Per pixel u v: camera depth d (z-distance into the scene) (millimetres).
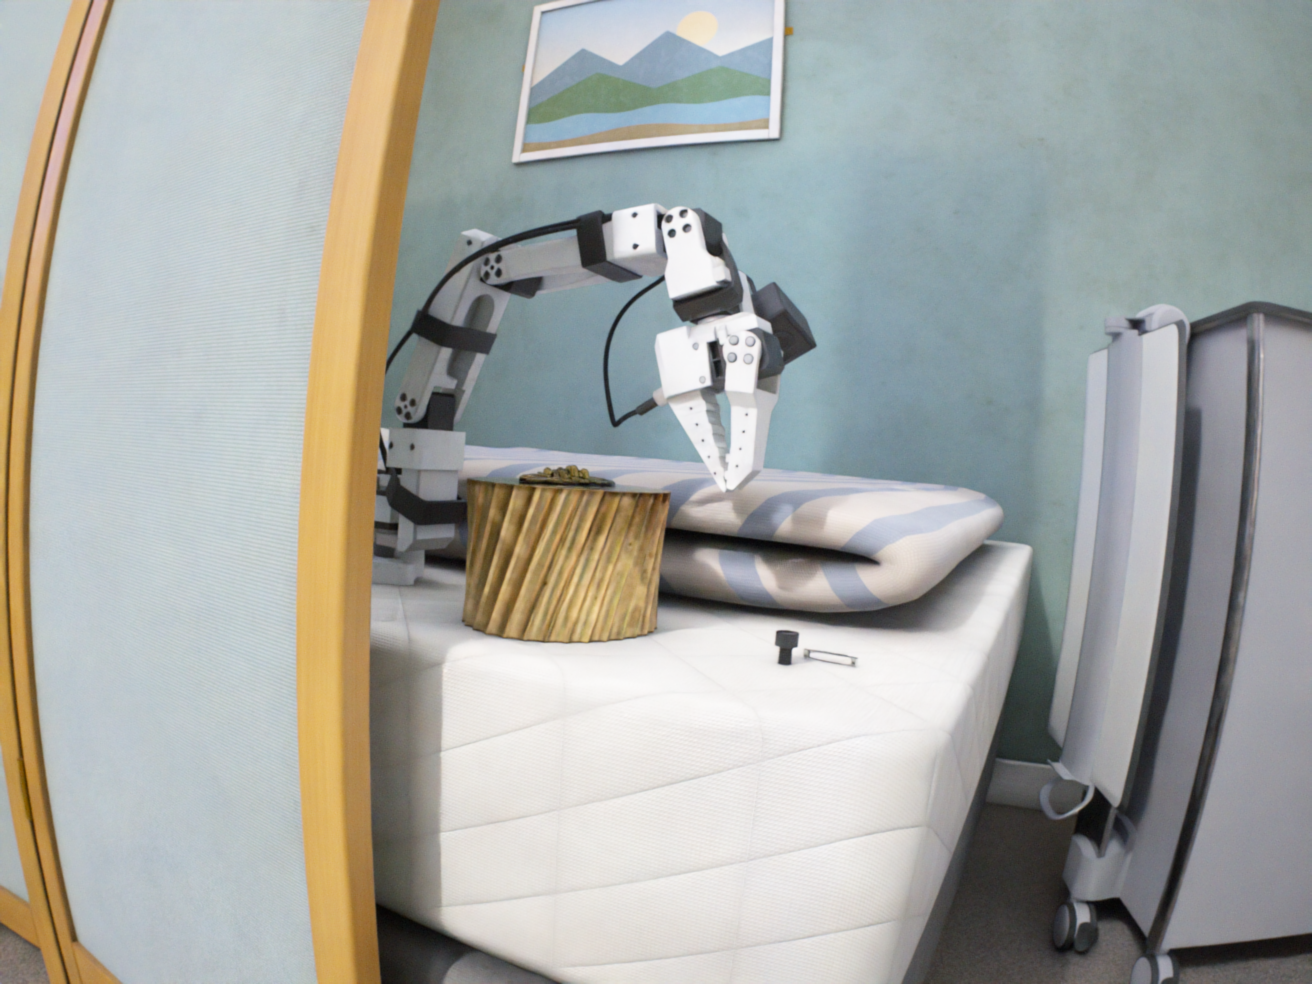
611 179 1957
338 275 383
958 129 1595
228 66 448
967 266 1609
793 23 1739
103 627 516
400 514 604
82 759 551
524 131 2055
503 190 2096
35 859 612
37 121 569
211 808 464
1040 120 1515
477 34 2135
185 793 477
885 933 356
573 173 2003
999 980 950
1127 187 1445
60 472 545
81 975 600
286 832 430
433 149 2201
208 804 465
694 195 1865
